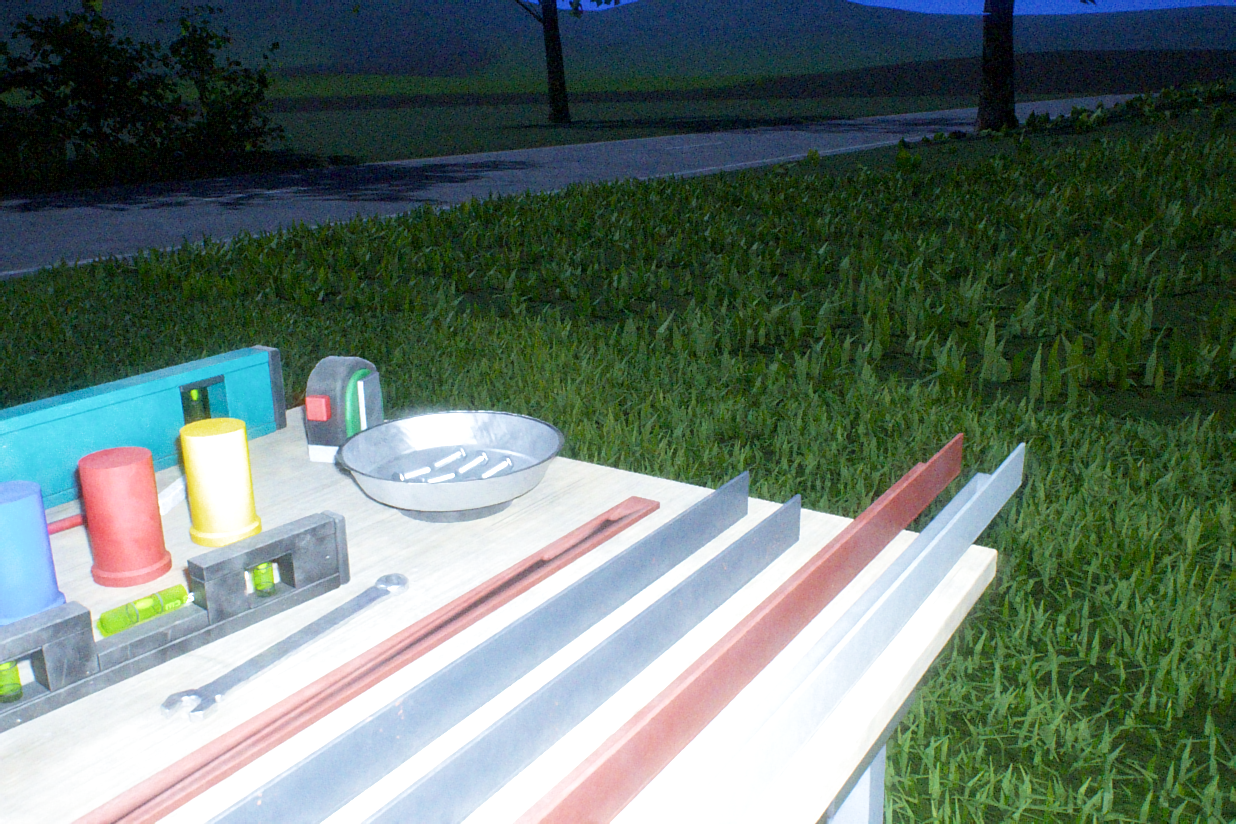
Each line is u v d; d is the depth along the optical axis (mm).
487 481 657
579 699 467
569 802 379
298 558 578
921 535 652
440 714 460
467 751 405
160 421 787
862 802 608
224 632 549
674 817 405
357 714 481
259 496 740
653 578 602
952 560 612
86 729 473
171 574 623
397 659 517
